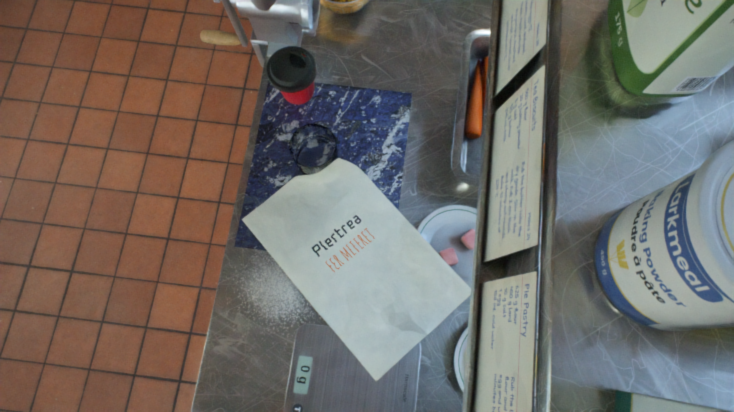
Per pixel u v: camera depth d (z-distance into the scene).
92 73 2.036
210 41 1.051
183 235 1.851
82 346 1.746
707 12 0.271
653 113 0.367
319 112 0.993
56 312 1.778
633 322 0.327
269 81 0.915
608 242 0.317
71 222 1.867
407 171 0.960
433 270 0.882
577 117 0.367
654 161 0.357
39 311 1.780
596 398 0.315
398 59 1.026
